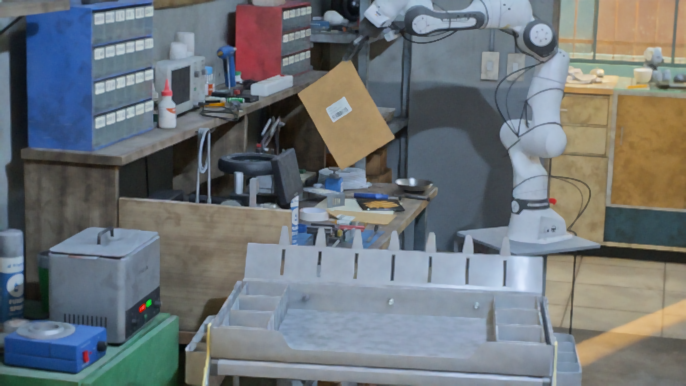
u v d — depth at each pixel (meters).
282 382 3.302
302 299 2.952
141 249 2.956
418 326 2.854
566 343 2.805
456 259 2.964
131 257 2.897
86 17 3.131
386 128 4.580
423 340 2.759
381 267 2.968
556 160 7.574
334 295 2.944
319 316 2.905
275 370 2.602
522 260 2.954
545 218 4.516
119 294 2.869
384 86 6.092
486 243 4.489
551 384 2.577
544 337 2.606
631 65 9.211
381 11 4.432
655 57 7.765
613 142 7.503
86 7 3.128
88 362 2.751
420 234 5.026
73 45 3.151
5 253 2.989
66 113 3.186
